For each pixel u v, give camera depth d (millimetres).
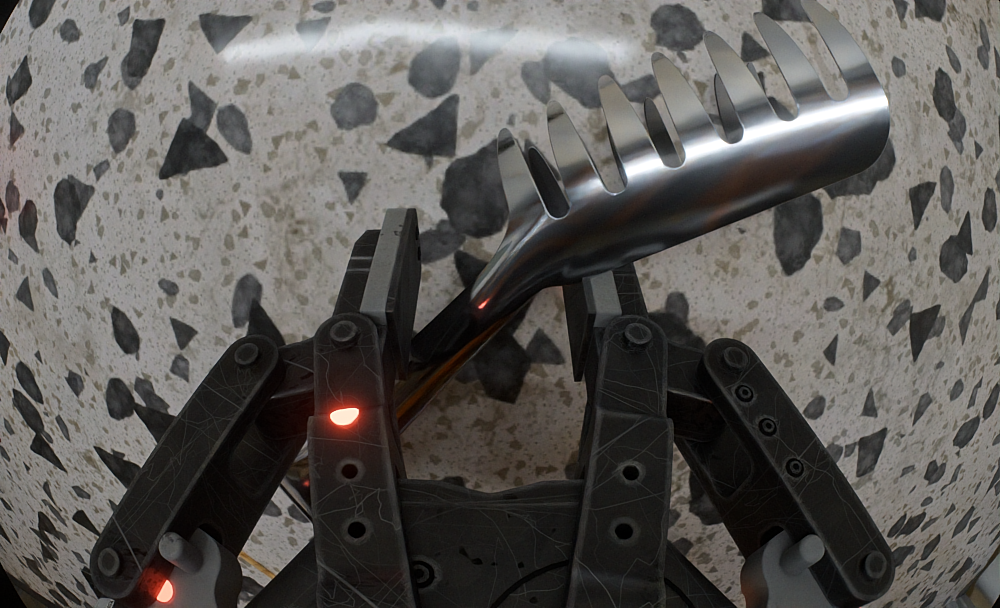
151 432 177
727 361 86
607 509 63
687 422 94
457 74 140
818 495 68
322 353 87
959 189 152
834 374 176
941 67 135
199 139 142
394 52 137
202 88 136
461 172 149
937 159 148
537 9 134
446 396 172
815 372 175
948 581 254
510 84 142
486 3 133
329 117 143
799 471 71
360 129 144
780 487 71
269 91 139
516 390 172
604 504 64
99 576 50
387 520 61
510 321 164
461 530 66
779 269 161
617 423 73
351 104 142
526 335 166
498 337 166
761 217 155
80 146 138
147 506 61
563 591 60
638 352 89
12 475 192
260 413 87
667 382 91
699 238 157
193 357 166
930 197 153
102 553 52
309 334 164
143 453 181
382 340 96
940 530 223
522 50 138
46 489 193
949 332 173
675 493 189
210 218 150
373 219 153
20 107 128
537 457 181
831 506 66
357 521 61
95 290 156
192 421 74
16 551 222
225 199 149
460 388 171
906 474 199
